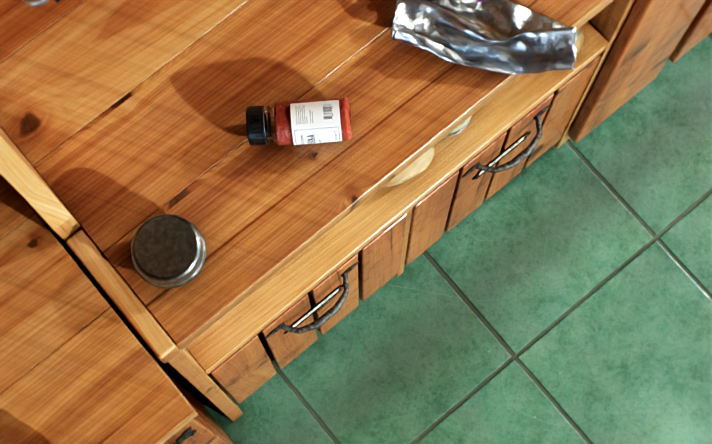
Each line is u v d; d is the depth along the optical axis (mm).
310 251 1660
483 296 2189
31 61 1340
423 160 1644
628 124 2257
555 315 2180
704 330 2171
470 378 2156
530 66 1321
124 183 1308
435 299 2188
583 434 2134
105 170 1311
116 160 1314
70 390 1259
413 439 2134
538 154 2091
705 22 2029
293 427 2140
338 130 1279
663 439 2129
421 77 1331
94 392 1258
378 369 2161
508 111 1702
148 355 1266
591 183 2233
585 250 2205
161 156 1314
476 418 2140
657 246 2205
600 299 2185
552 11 1346
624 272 2195
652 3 1581
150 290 1281
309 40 1342
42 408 1255
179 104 1327
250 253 1289
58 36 1346
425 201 1726
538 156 2109
